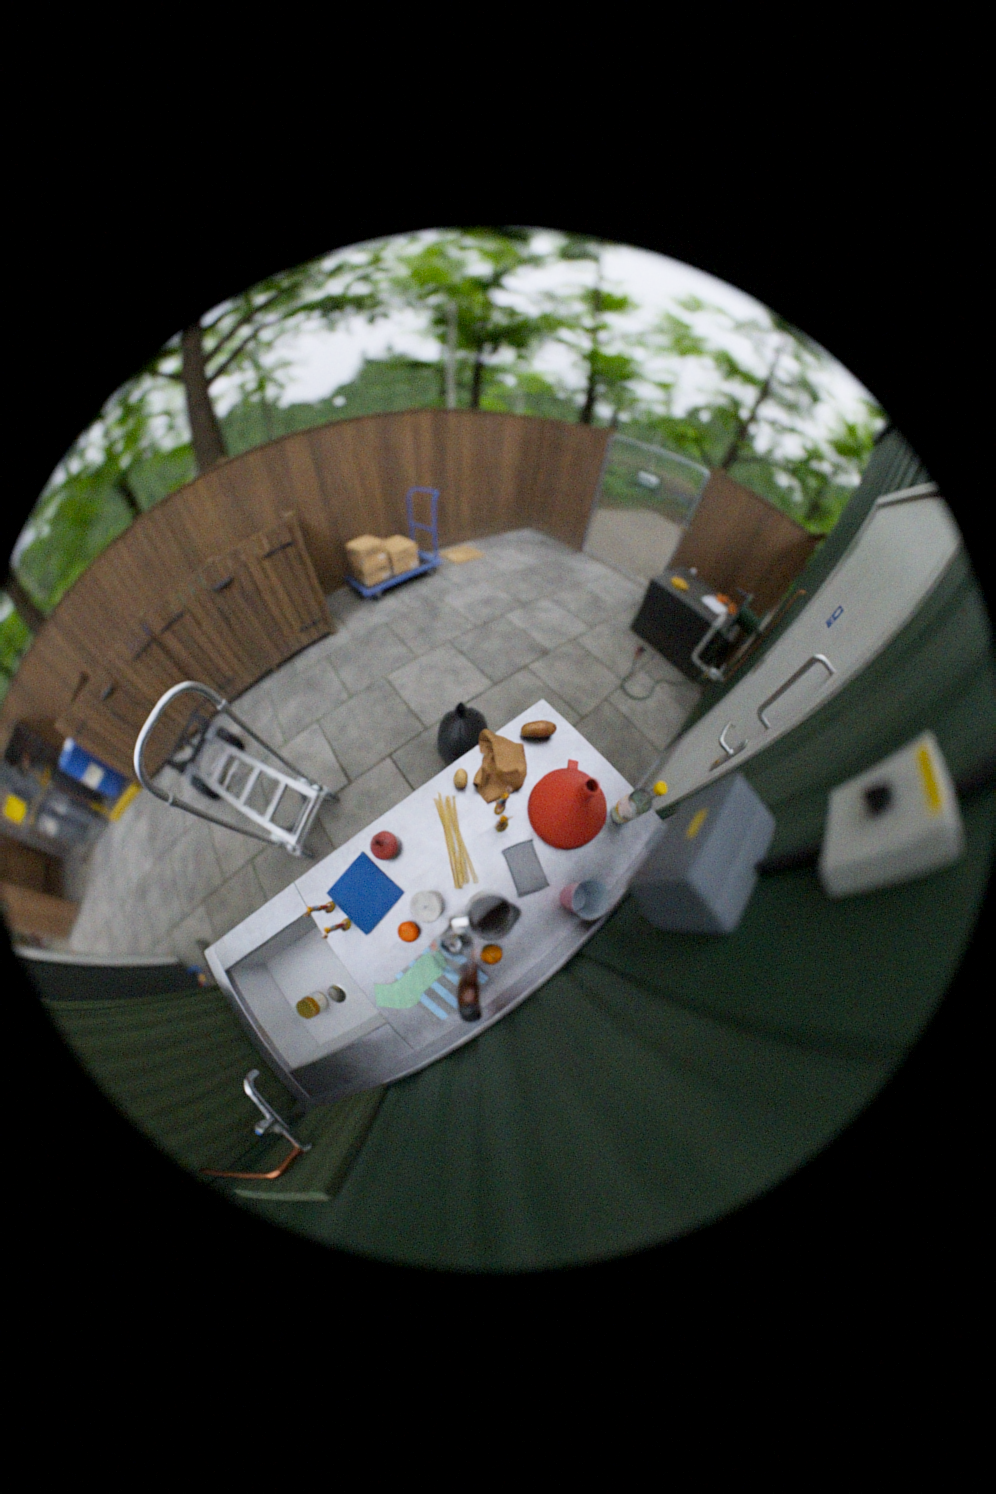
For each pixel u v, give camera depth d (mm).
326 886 594
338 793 1569
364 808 1542
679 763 1199
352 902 578
